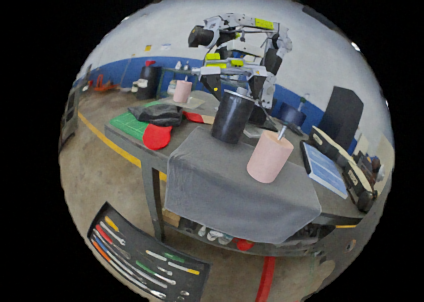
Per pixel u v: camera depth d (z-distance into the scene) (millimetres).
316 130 682
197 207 285
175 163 236
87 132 1138
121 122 270
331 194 305
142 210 852
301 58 2117
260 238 305
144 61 2748
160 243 466
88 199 568
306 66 2183
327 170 396
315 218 244
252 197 236
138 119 295
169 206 311
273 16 1612
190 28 2161
